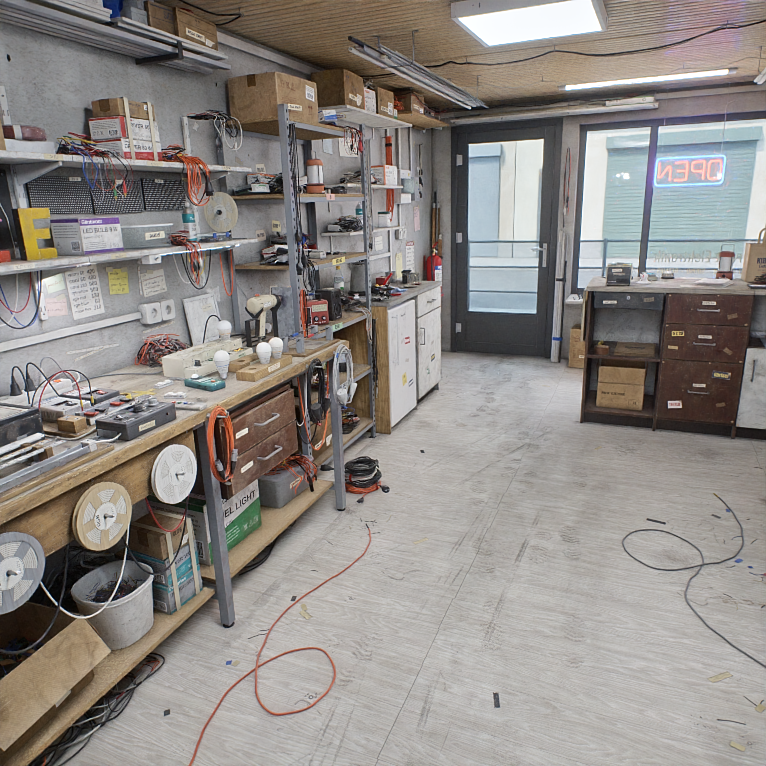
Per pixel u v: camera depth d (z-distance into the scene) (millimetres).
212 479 2086
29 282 2105
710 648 2081
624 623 2217
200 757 1729
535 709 1855
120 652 1916
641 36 3290
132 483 1724
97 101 2181
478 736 1768
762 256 3824
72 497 1540
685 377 3840
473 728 1795
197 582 2184
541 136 5431
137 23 2149
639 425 4091
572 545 2726
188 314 2830
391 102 4248
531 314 5903
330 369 2889
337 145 4078
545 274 5743
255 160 3248
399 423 4308
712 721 1793
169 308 2697
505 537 2808
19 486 1414
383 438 4042
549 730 1780
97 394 1960
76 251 2088
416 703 1892
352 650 2126
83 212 2271
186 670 2058
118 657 1895
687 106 4943
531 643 2132
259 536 2568
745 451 3658
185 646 2171
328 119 3215
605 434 3989
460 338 6246
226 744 1768
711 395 3810
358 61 3673
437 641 2156
